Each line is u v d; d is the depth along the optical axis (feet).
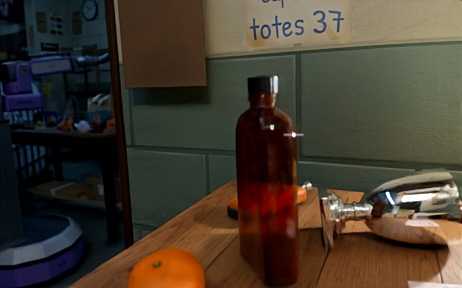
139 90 2.906
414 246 1.364
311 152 2.342
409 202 1.277
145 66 2.626
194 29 2.395
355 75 2.150
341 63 2.175
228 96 2.552
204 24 2.550
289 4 2.251
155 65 2.585
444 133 1.984
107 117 8.293
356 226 1.579
